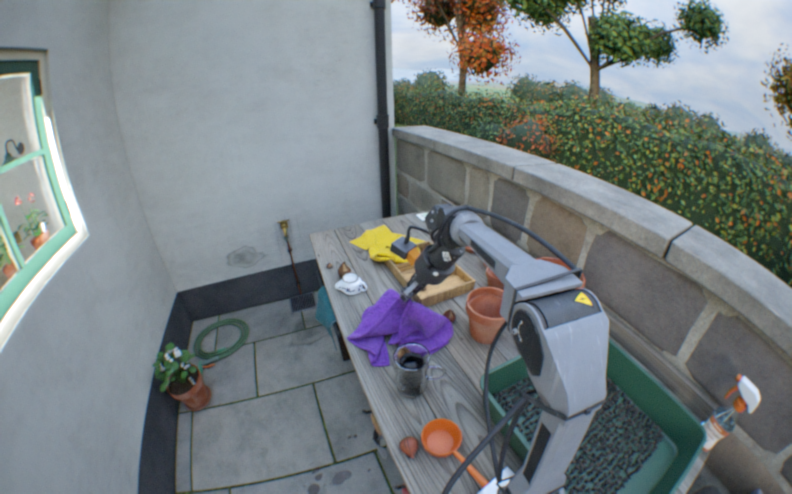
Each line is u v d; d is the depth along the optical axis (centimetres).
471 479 44.2
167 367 111.3
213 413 131.7
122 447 68.9
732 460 30.2
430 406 59.0
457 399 60.1
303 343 182.2
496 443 50.2
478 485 43.1
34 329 43.4
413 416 56.9
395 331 73.8
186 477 96.1
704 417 40.9
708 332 44.0
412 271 101.9
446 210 47.2
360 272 103.4
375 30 146.0
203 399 133.5
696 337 47.3
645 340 62.6
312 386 154.2
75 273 72.6
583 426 23.0
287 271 211.1
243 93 140.8
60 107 57.7
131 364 99.7
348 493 103.1
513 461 46.4
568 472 41.9
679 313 51.5
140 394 98.4
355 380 158.5
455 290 89.2
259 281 205.1
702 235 52.3
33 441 26.3
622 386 55.2
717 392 39.6
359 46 152.9
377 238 123.2
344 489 104.7
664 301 55.5
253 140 157.4
